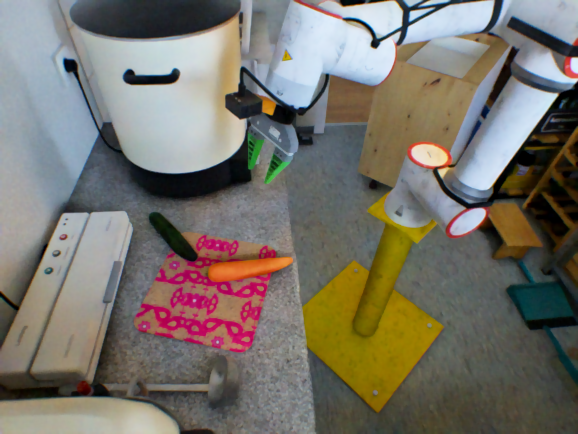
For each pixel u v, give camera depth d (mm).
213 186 1007
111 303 782
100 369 704
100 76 797
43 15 929
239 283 834
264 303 804
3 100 767
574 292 1752
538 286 1870
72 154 1048
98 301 722
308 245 2043
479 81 1637
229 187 1056
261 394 677
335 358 1601
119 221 862
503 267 1960
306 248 2028
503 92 753
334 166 2513
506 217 1988
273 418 650
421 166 973
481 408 1485
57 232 837
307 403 668
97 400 349
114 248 811
